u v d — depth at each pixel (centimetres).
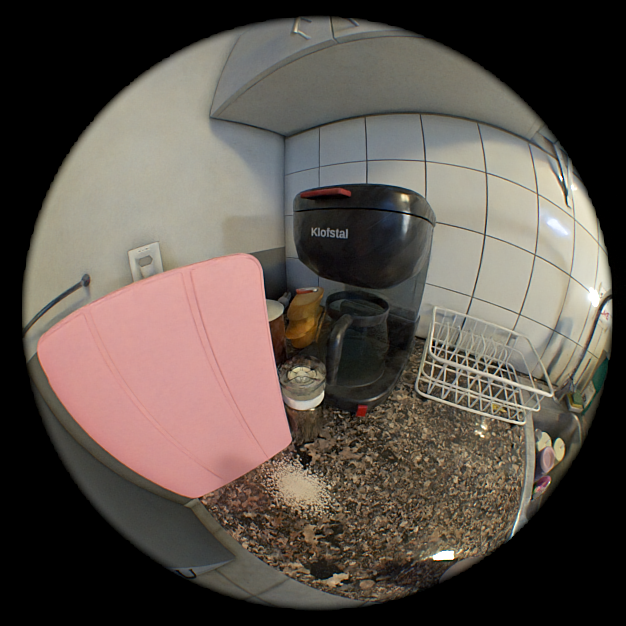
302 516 12.2
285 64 9.2
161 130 15.1
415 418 24.6
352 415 26.6
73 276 11.5
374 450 20.7
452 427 21.3
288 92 19.0
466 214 27.3
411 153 28.0
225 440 12.9
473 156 19.1
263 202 49.5
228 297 10.0
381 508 12.5
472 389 27.4
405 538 7.4
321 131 36.7
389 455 19.6
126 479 17.3
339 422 25.5
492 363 32.8
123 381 5.9
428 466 16.5
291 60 8.1
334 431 24.1
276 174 48.7
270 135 39.5
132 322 6.0
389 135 28.3
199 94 14.4
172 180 25.6
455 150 21.2
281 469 18.3
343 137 34.7
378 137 30.0
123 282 24.2
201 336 9.5
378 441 21.9
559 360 15.6
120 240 20.8
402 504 12.3
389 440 21.8
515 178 14.3
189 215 33.3
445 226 31.7
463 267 32.5
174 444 9.0
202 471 11.5
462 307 35.7
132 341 6.2
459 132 17.5
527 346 24.6
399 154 29.8
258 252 54.9
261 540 8.3
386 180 35.1
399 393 30.0
